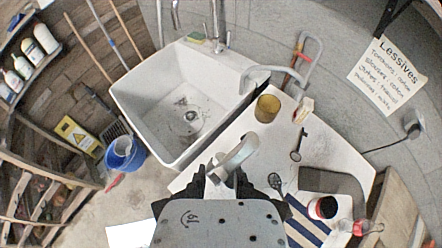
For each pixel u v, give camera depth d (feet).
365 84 0.993
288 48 1.510
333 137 1.457
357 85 1.085
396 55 0.523
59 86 2.683
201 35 2.330
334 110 1.549
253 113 1.696
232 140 1.571
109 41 2.831
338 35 0.934
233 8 1.595
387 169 1.091
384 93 0.834
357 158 1.292
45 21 1.427
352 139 1.528
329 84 1.391
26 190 2.244
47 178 2.509
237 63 2.060
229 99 2.599
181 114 2.961
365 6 0.516
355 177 1.160
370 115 1.117
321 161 1.357
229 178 1.385
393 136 0.915
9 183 1.585
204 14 2.013
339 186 1.148
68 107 3.232
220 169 0.554
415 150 0.635
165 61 2.650
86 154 4.493
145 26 3.640
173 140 2.720
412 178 0.717
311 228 1.064
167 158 1.949
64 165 3.963
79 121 3.785
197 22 2.270
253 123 1.638
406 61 0.450
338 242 0.926
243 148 0.575
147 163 4.435
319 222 1.076
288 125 1.587
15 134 1.914
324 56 1.219
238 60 2.091
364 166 1.229
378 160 1.249
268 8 1.284
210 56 2.189
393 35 0.449
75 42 2.220
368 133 1.249
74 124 3.539
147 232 1.575
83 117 3.844
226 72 2.149
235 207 0.364
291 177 1.332
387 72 0.699
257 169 1.409
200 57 2.344
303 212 1.154
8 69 1.135
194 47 2.344
